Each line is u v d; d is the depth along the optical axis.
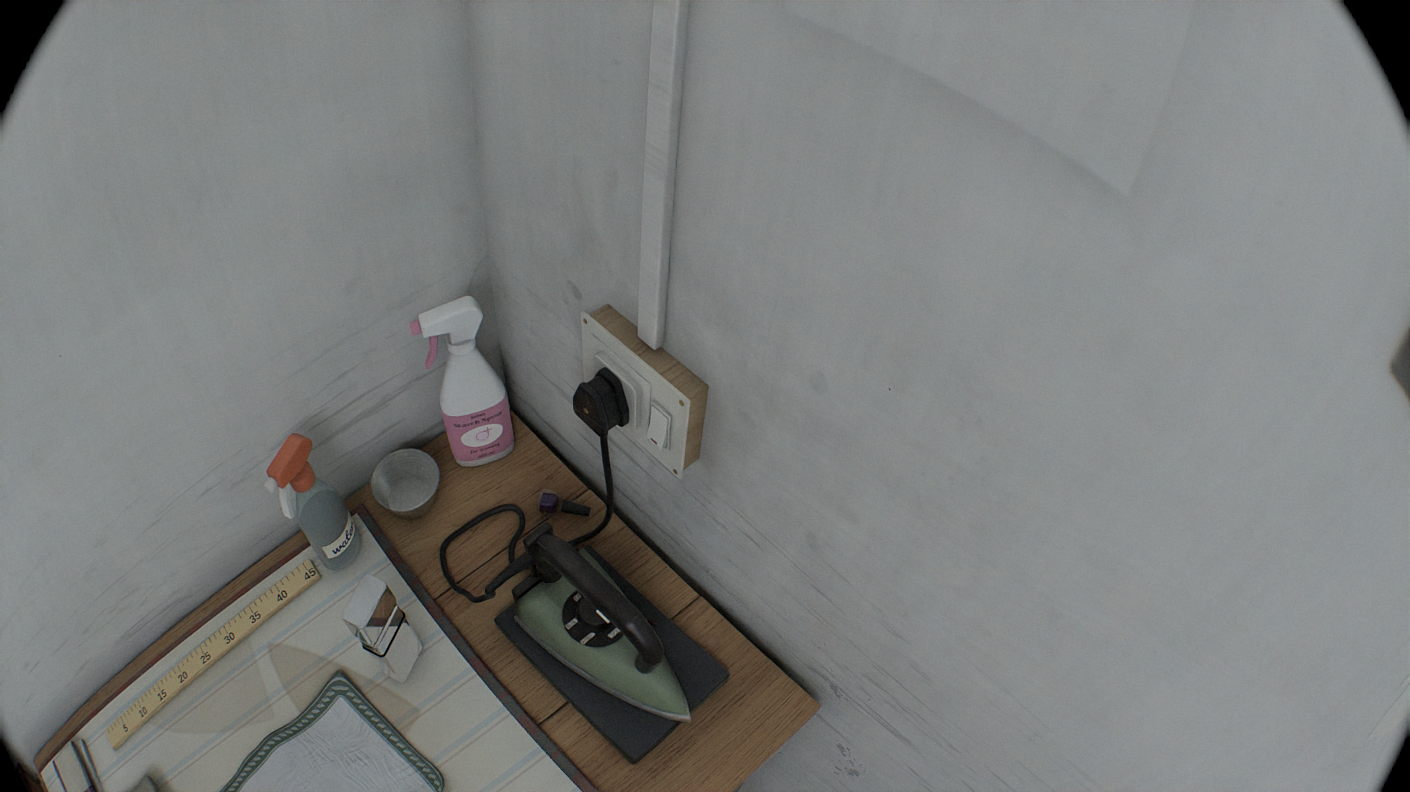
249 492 0.803
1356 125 0.168
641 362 0.689
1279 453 0.297
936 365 0.472
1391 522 0.233
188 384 0.646
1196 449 0.345
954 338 0.449
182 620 0.783
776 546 0.749
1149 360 0.347
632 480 0.921
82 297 0.471
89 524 0.596
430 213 0.784
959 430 0.486
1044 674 0.539
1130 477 0.393
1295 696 0.332
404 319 0.854
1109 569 0.438
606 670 0.769
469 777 0.725
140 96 0.410
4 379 0.405
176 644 0.752
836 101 0.414
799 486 0.663
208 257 0.585
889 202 0.430
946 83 0.353
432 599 0.857
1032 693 0.562
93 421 0.550
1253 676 0.363
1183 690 0.423
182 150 0.489
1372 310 0.210
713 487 0.780
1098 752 0.528
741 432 0.686
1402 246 0.173
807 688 0.879
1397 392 0.209
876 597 0.665
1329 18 0.140
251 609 0.797
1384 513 0.237
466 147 0.761
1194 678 0.411
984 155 0.362
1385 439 0.226
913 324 0.469
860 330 0.508
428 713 0.765
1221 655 0.383
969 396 0.464
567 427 0.987
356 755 0.716
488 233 0.860
